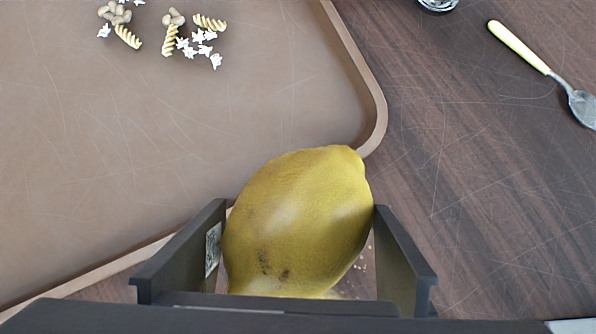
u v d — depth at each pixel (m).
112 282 0.327
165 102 0.358
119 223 0.335
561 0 0.381
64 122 0.355
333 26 0.352
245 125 0.352
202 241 0.134
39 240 0.332
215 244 0.151
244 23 0.374
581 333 0.305
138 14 0.378
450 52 0.369
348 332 0.075
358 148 0.327
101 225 0.334
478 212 0.337
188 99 0.358
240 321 0.078
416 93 0.361
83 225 0.334
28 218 0.336
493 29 0.369
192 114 0.355
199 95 0.359
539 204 0.338
